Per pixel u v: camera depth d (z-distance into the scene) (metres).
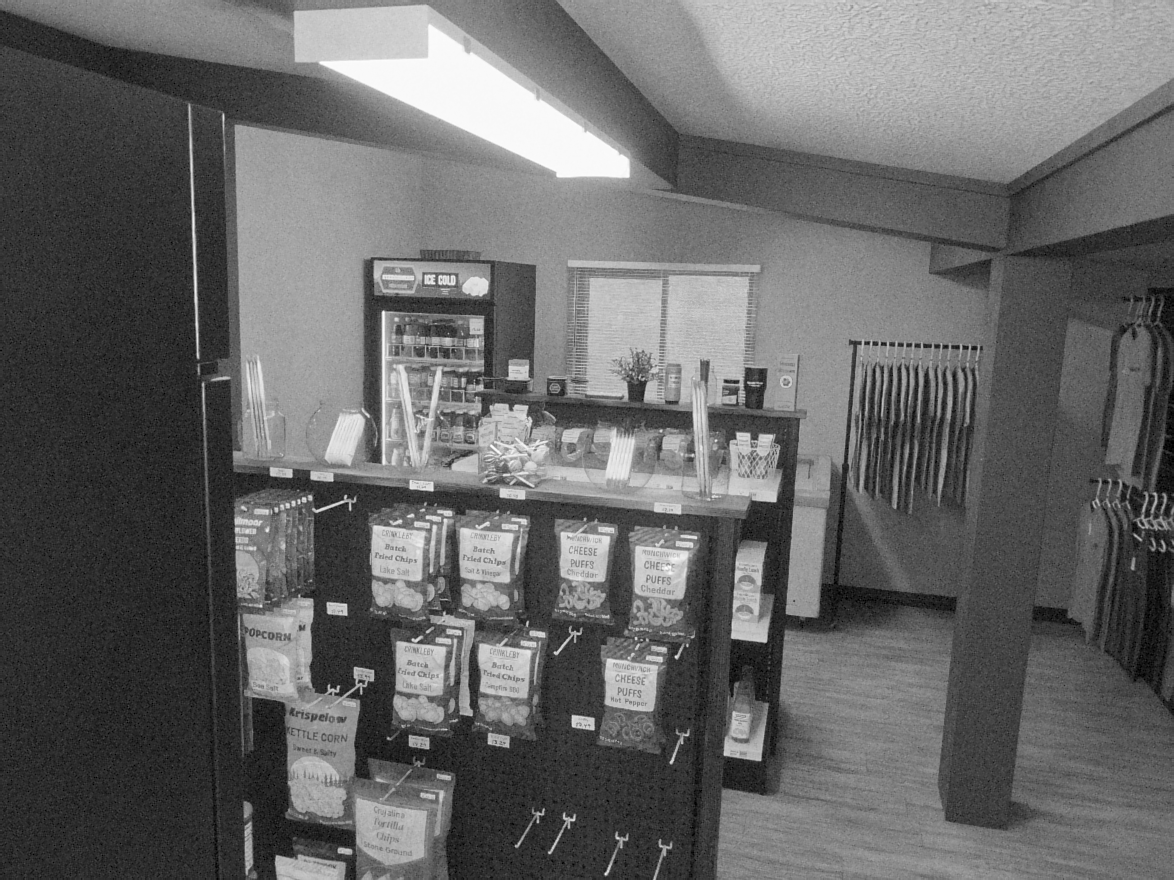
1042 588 5.414
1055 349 2.987
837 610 5.195
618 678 1.944
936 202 3.011
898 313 5.388
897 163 2.937
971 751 3.248
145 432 0.798
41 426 0.691
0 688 0.672
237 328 4.232
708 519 1.956
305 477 2.145
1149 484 4.137
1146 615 3.943
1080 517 4.930
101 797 0.779
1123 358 4.415
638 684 1.938
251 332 4.354
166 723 0.853
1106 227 1.889
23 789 0.699
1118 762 3.779
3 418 0.658
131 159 0.759
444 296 5.222
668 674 2.037
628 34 1.910
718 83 2.229
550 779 2.150
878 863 3.049
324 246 4.922
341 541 2.196
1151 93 1.615
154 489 0.815
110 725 0.783
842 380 5.524
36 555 0.695
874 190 3.054
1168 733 4.052
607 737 1.972
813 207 3.110
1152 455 4.122
